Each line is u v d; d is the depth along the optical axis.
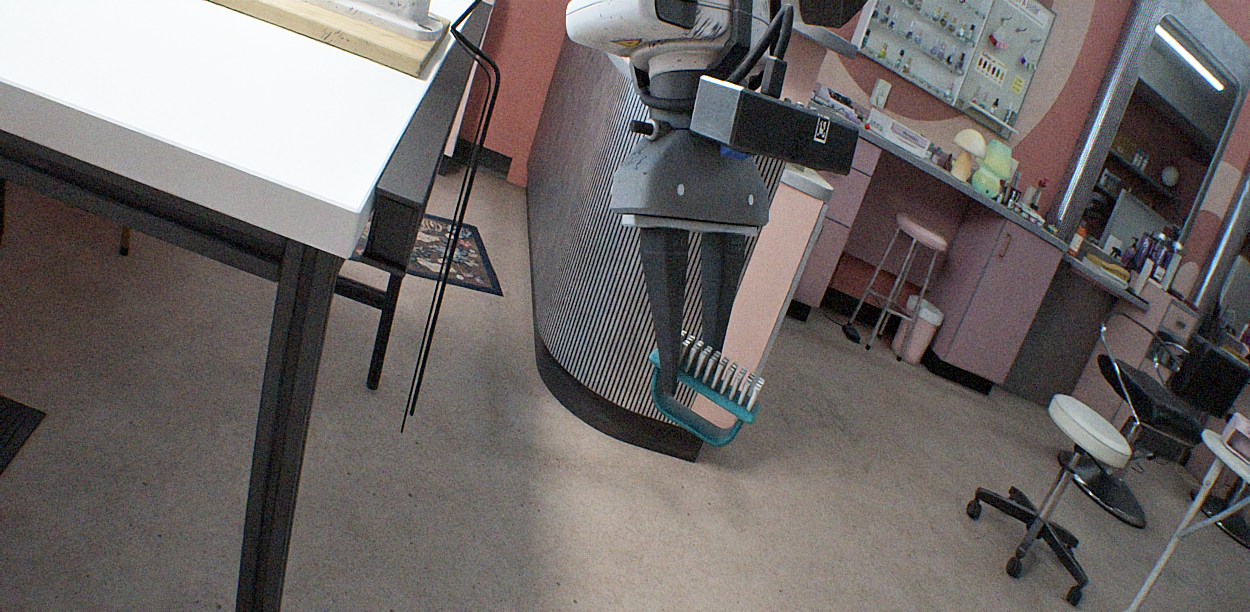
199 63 0.485
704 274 0.473
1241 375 2.915
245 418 1.499
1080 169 3.843
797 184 1.827
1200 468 4.632
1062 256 3.886
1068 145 3.887
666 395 0.475
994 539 2.471
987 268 3.611
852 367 3.389
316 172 0.409
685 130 0.424
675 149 0.416
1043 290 3.708
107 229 1.824
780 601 1.732
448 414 1.835
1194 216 4.015
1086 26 3.644
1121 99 3.673
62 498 1.109
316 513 1.375
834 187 3.352
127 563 1.079
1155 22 3.525
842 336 3.726
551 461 1.851
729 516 1.960
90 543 1.071
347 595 1.248
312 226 0.391
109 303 1.585
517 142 3.530
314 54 0.622
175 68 0.457
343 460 1.533
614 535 1.706
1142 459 3.223
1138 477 3.971
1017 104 3.746
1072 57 3.700
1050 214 3.988
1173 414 3.057
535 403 2.045
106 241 1.778
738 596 1.690
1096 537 2.881
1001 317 3.730
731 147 0.360
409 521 1.471
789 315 3.628
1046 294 4.048
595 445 1.992
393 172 0.468
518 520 1.615
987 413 3.697
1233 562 3.414
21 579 0.952
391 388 1.822
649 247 0.430
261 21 0.650
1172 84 3.683
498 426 1.882
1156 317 3.817
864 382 3.286
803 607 1.745
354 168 0.438
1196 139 3.832
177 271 1.819
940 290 3.935
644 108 1.837
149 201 0.390
